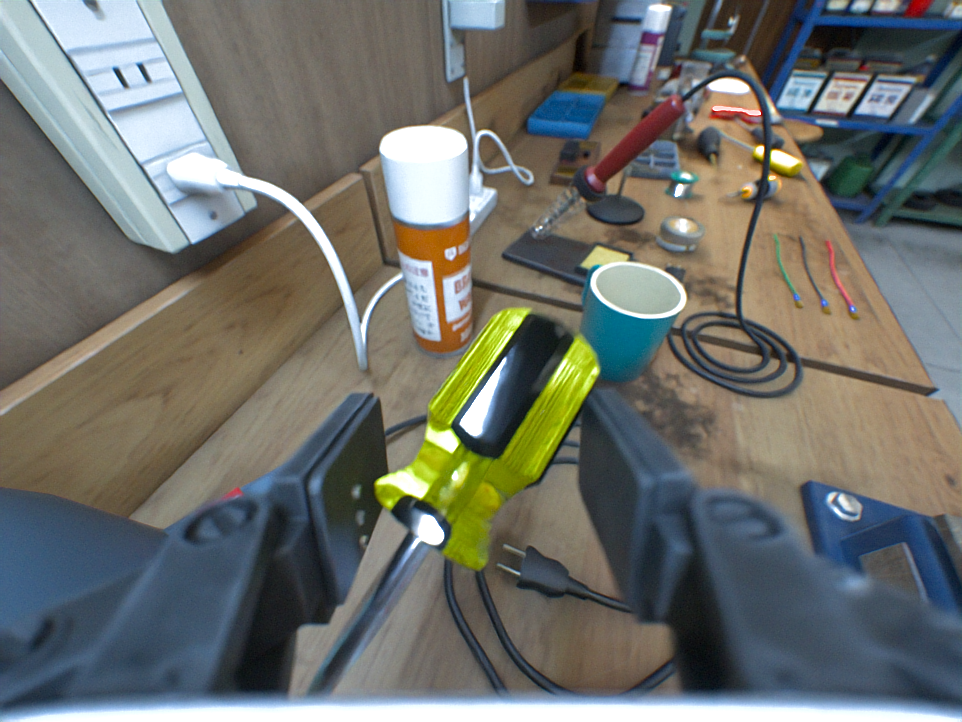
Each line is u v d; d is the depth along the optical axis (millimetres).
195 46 248
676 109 327
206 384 302
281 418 332
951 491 288
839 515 259
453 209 269
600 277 343
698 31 2327
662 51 1405
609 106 1050
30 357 214
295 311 372
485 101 663
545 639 224
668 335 400
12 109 184
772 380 364
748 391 348
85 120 177
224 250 306
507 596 240
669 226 517
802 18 1956
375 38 399
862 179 2281
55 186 205
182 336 273
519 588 243
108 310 243
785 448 313
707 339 414
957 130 1935
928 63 2022
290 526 58
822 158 2369
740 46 2306
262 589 53
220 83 268
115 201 212
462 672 214
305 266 368
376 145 448
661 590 57
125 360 242
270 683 51
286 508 59
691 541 53
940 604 182
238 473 297
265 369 356
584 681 211
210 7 250
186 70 209
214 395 311
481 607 235
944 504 281
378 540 263
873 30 2074
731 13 2224
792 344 398
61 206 209
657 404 343
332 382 361
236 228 310
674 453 310
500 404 80
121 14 178
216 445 314
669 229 510
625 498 66
